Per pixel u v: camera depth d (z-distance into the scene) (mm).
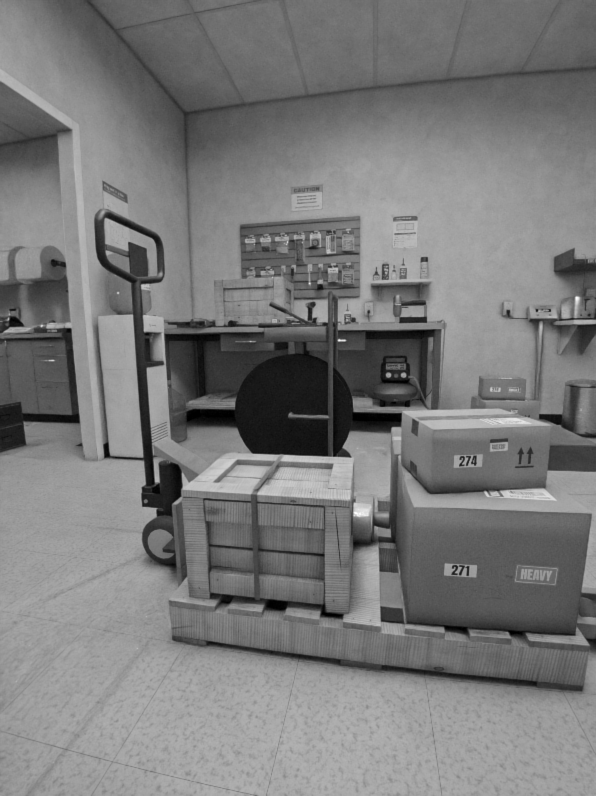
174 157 3455
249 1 2371
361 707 801
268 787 648
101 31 2440
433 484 893
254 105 3487
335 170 3444
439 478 891
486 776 654
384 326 2793
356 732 746
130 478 2217
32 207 4064
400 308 2778
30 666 902
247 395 1935
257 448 1967
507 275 3308
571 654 804
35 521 1675
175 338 3353
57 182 3966
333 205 3492
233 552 969
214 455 2655
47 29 2017
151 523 1324
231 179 3627
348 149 3396
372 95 3292
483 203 3259
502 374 3436
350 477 1018
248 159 3571
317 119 3406
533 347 3354
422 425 937
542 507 811
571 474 2165
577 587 806
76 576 1275
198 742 728
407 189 3356
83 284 2382
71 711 788
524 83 3060
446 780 651
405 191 3362
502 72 3048
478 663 847
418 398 3606
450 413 1047
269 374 1898
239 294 3177
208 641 990
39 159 3967
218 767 682
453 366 3505
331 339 1758
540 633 837
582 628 919
